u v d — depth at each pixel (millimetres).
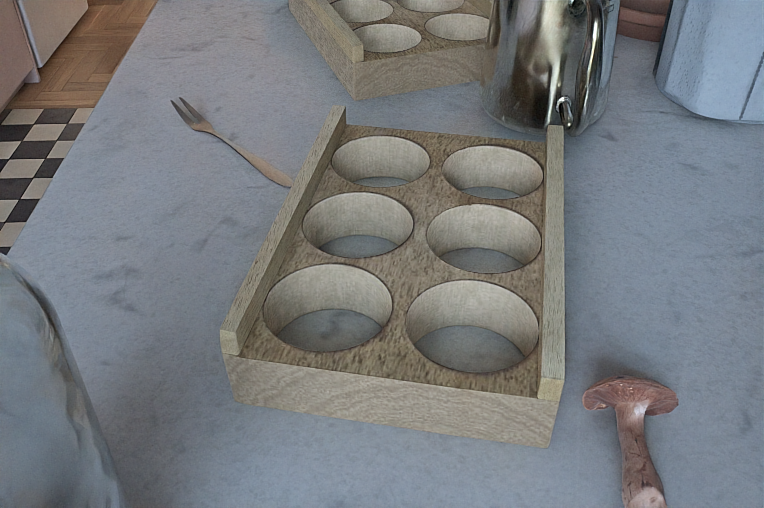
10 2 2415
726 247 411
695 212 437
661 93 559
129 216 435
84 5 3036
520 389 291
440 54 551
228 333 299
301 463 300
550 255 337
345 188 404
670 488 290
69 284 388
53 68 2711
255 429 313
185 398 327
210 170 475
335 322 364
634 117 529
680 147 496
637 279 389
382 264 352
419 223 378
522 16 458
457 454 303
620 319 366
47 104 2487
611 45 477
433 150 435
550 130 427
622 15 627
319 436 310
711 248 410
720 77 502
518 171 443
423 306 343
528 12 455
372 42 599
